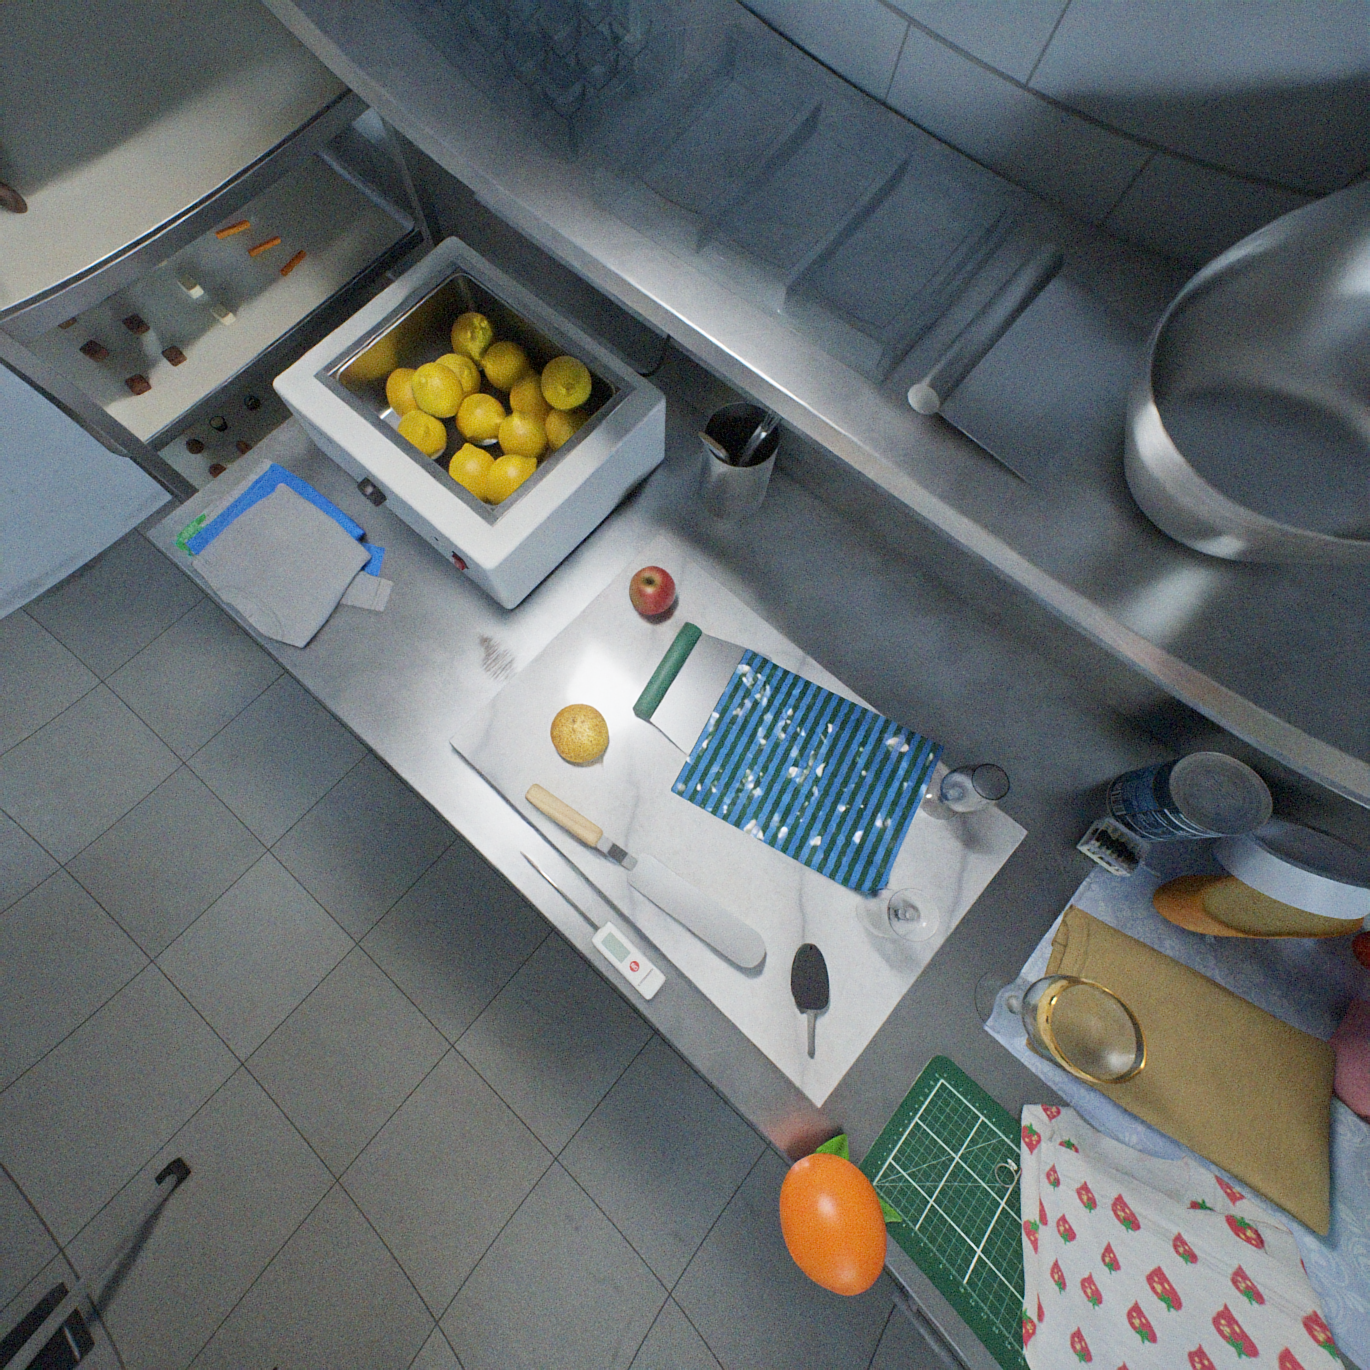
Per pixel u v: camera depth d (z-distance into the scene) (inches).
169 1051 64.75
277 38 40.78
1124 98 20.31
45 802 71.32
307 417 35.87
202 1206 61.61
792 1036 31.21
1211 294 18.03
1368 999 32.62
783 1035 31.23
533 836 34.76
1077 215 22.28
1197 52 19.38
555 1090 63.20
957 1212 30.12
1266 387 19.74
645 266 21.93
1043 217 22.13
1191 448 19.67
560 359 35.28
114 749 72.74
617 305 39.80
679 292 21.63
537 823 34.01
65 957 67.23
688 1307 58.88
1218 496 15.44
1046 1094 31.36
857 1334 58.51
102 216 37.57
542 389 35.91
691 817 33.99
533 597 38.50
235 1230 61.08
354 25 24.53
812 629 37.73
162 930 67.64
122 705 74.07
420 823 70.11
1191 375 19.45
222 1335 59.61
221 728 73.22
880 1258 26.85
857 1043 31.11
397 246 46.09
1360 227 17.92
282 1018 65.25
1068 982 26.72
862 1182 27.92
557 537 36.33
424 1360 58.56
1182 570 18.74
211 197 37.63
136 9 40.69
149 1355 59.70
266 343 44.85
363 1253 60.28
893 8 22.20
